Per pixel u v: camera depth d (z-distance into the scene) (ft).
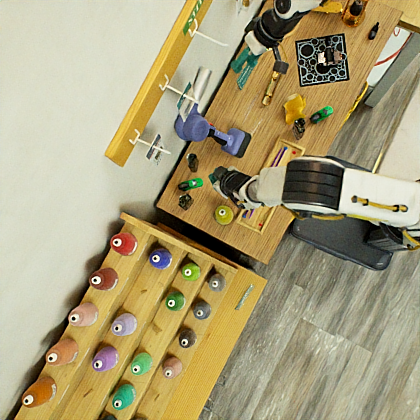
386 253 6.646
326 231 6.781
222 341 5.039
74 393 4.277
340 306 7.422
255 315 7.532
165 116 3.928
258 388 7.398
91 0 2.194
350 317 7.389
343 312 7.407
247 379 7.429
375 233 6.360
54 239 3.075
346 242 6.735
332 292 7.459
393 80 6.666
